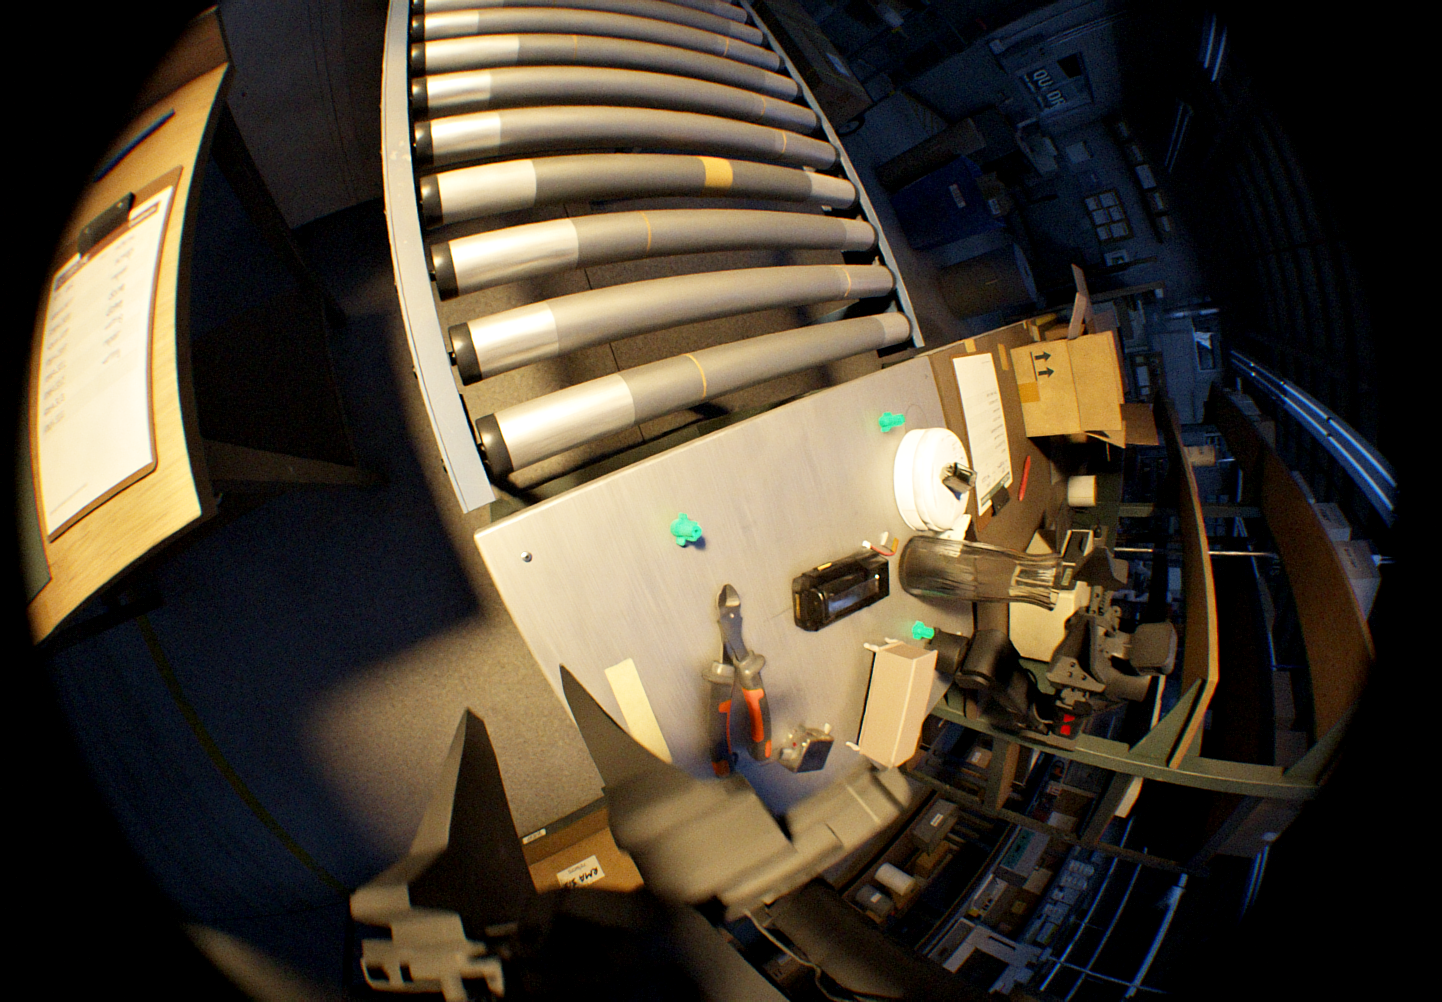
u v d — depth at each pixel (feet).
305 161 1.383
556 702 3.537
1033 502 2.739
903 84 4.660
